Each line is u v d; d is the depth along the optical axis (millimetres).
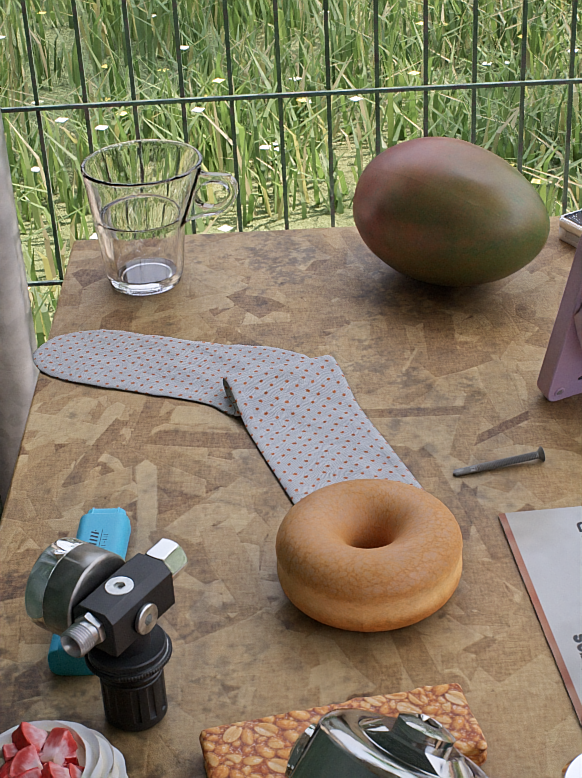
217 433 850
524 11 1418
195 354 930
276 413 859
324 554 679
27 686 667
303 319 970
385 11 4022
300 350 933
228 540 759
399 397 876
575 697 642
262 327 963
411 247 950
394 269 993
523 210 934
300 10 4170
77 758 570
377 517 716
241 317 977
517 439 830
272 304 991
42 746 570
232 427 855
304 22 4229
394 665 668
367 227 978
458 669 664
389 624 675
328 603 676
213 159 3243
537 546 739
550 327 944
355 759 420
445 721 615
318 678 663
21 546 762
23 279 1508
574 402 862
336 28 3874
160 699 636
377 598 667
